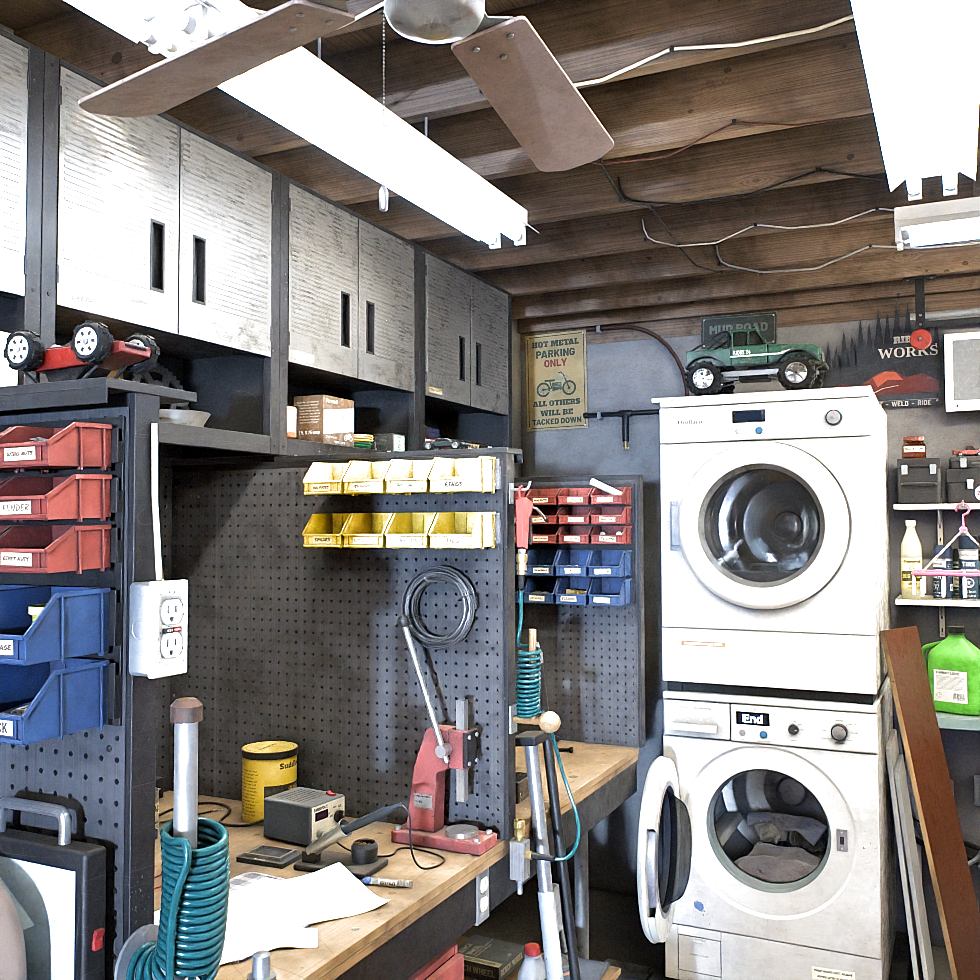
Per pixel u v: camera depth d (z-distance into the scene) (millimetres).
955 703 3451
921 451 3661
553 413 4564
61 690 1094
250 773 2230
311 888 1814
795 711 3188
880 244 3274
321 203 2635
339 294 2704
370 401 3166
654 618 4327
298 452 2526
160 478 2511
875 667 3096
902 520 3904
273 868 1936
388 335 2936
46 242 1836
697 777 3333
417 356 3091
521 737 2224
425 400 3409
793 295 4081
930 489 3610
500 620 2129
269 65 1614
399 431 3115
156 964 1117
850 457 3149
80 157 1910
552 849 2367
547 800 2414
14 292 1771
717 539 3827
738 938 3248
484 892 2029
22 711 1127
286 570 2381
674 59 1929
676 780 3241
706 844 3315
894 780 3382
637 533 3013
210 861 1109
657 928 2869
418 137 2046
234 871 1920
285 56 1591
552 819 2330
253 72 1602
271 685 2388
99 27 2050
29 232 1803
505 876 2124
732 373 3478
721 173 2697
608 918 4081
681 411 3387
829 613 3160
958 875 3181
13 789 1241
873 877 3076
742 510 3830
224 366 2523
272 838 2117
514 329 4594
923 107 1842
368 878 1844
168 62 1306
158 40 1504
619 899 4289
